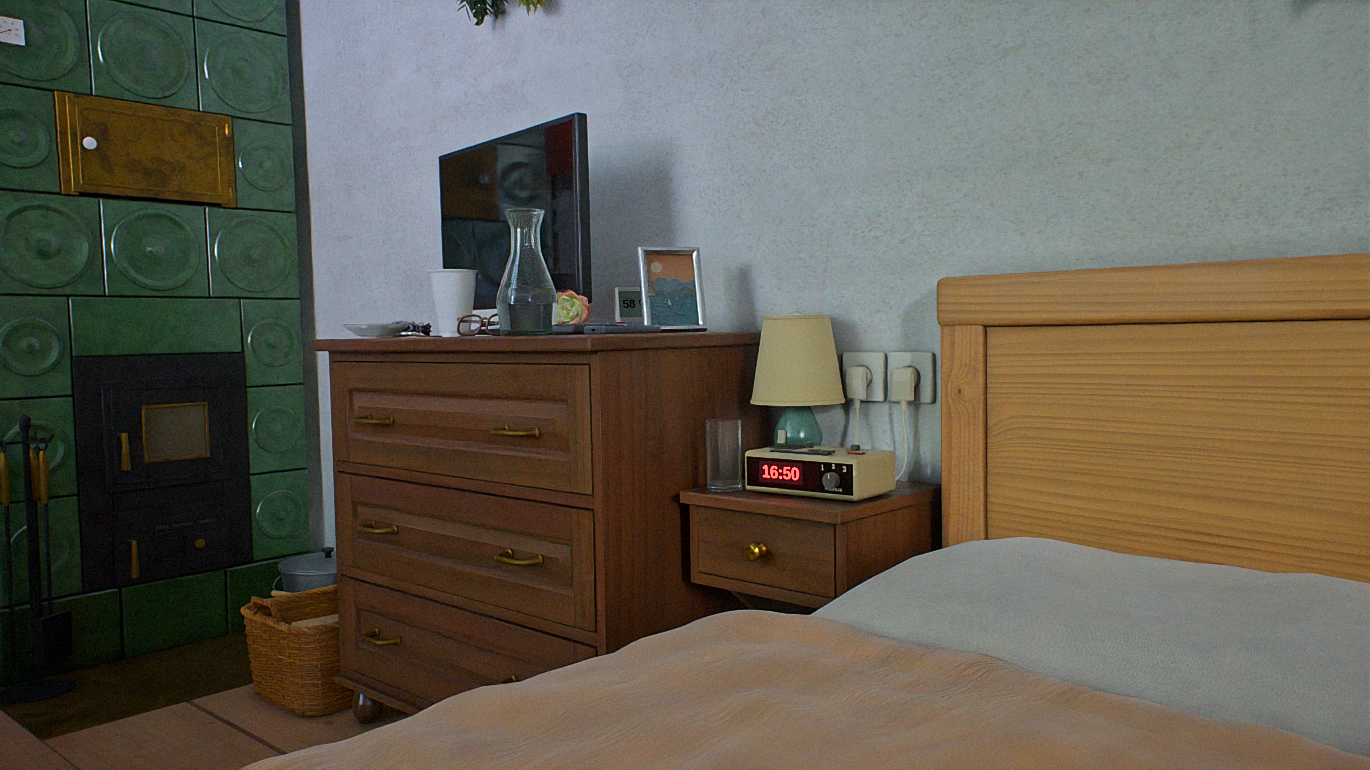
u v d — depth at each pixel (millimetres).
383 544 2043
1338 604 1047
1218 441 1321
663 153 2039
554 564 1677
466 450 1823
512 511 1742
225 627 2834
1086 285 1406
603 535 1593
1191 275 1316
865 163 1725
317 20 2914
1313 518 1256
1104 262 1468
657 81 2039
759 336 1838
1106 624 998
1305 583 1113
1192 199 1386
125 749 2078
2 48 2445
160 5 2688
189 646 2744
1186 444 1347
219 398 2796
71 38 2543
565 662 1669
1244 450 1302
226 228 2814
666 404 1687
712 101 1945
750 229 1900
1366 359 1211
